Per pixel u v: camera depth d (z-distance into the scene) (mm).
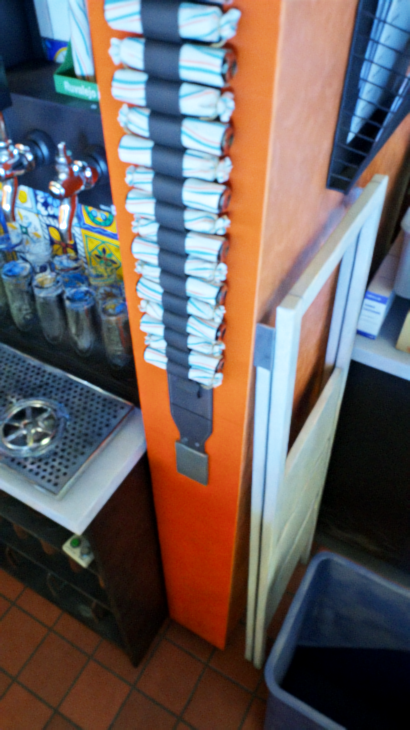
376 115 752
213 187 487
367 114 696
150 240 580
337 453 1385
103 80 502
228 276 581
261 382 687
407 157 1206
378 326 1085
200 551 1131
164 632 1562
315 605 1241
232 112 456
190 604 1403
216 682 1470
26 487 873
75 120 692
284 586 1386
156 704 1433
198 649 1529
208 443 829
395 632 1135
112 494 909
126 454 919
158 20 402
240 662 1505
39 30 787
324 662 1416
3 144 683
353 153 712
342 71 558
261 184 487
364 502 1462
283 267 628
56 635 1557
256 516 928
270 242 551
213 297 569
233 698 1443
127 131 484
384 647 1199
